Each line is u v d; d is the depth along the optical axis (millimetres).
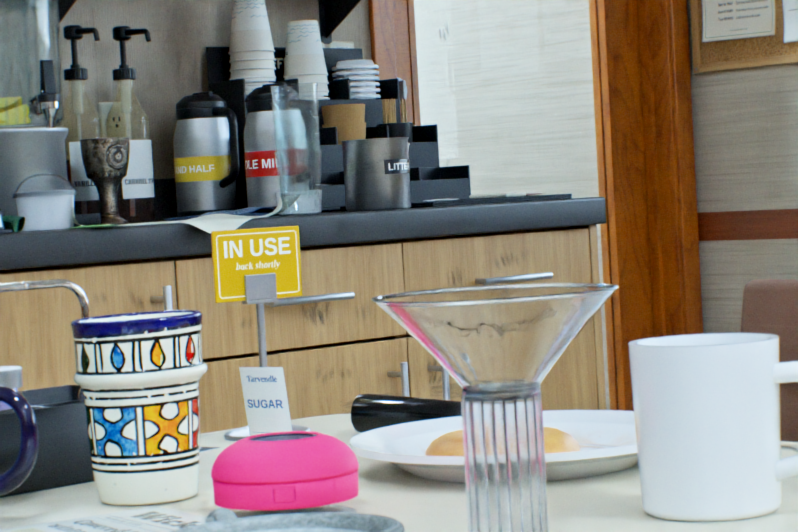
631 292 4774
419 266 3319
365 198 3290
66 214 3029
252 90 3753
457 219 3350
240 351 3059
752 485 1048
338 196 3605
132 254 2897
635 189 4789
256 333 3081
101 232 2861
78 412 1329
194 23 3797
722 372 1040
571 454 1186
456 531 1063
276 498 1100
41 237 2792
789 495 1121
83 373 1219
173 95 3761
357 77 3915
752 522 1040
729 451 1043
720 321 4792
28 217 3016
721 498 1044
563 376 3557
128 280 2918
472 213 3374
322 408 3170
